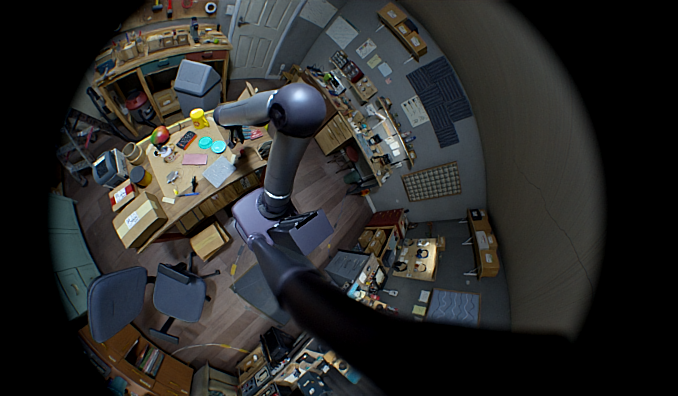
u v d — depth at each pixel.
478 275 0.764
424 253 1.590
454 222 1.618
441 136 1.162
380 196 2.582
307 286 0.078
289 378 0.586
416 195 1.958
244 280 1.170
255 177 1.160
